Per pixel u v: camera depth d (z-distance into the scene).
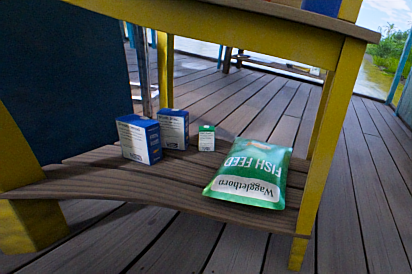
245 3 0.328
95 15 0.631
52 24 0.564
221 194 0.534
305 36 0.389
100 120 0.703
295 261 0.624
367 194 1.200
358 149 1.709
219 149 0.801
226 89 2.056
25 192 0.438
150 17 0.336
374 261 0.782
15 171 0.435
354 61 0.406
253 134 1.426
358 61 0.407
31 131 0.576
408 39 3.171
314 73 2.847
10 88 0.534
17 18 0.523
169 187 0.539
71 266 0.492
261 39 0.381
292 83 3.056
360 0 0.350
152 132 0.560
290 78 3.280
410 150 2.006
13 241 0.486
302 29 0.383
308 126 1.833
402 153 1.886
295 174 0.825
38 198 0.445
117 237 0.556
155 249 0.555
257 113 1.760
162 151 0.661
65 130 0.629
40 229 0.495
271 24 0.373
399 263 0.798
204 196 0.564
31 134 0.578
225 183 0.558
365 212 1.052
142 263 0.519
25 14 0.531
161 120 0.633
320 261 0.720
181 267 0.535
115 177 0.509
